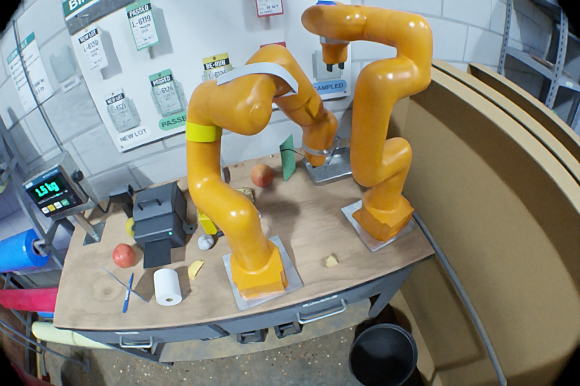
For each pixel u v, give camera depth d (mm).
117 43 544
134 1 448
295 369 1147
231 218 424
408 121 963
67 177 550
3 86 382
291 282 606
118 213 855
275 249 595
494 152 545
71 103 615
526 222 454
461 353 757
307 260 660
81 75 569
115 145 801
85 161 792
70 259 695
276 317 656
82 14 411
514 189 490
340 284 599
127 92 671
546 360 273
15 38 292
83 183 625
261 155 1033
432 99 766
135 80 654
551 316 316
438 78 619
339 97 926
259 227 481
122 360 1135
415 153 977
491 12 685
